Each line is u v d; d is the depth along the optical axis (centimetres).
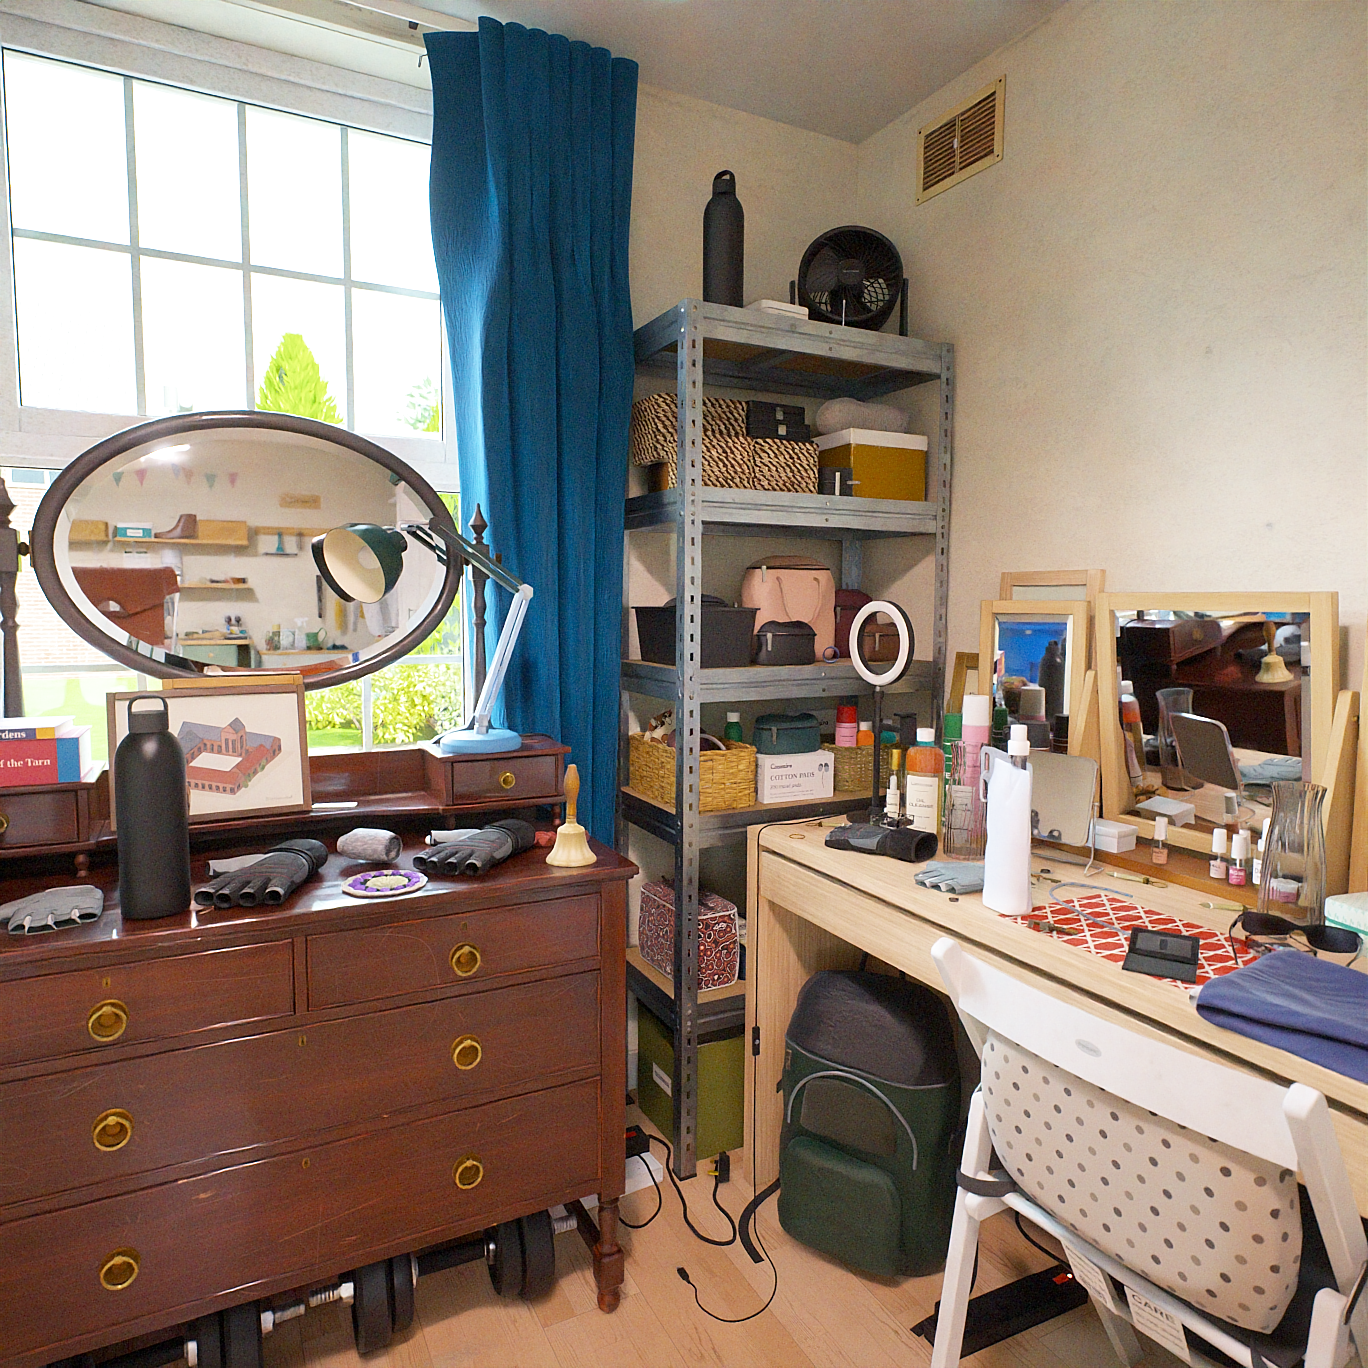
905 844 160.3
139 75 179.2
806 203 233.4
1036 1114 109.3
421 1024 136.9
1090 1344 150.8
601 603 202.2
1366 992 102.7
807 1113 171.2
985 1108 117.9
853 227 210.4
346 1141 132.9
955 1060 167.8
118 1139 119.7
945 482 210.8
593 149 193.1
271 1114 128.2
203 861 150.6
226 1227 126.7
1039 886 148.1
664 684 193.1
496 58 182.0
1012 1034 109.6
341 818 173.7
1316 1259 103.3
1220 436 157.2
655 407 196.2
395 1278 146.2
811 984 176.1
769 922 187.0
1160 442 167.0
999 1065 113.4
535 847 160.3
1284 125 146.4
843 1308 158.2
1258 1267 89.4
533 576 195.0
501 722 193.0
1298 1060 92.8
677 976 190.8
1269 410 149.9
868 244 209.7
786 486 193.6
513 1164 145.4
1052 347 187.3
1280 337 148.0
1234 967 115.3
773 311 189.8
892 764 176.9
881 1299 160.3
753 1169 189.9
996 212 199.1
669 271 217.7
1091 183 178.0
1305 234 144.2
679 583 184.2
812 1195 167.3
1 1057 113.3
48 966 114.8
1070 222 182.5
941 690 215.1
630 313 196.7
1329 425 142.0
